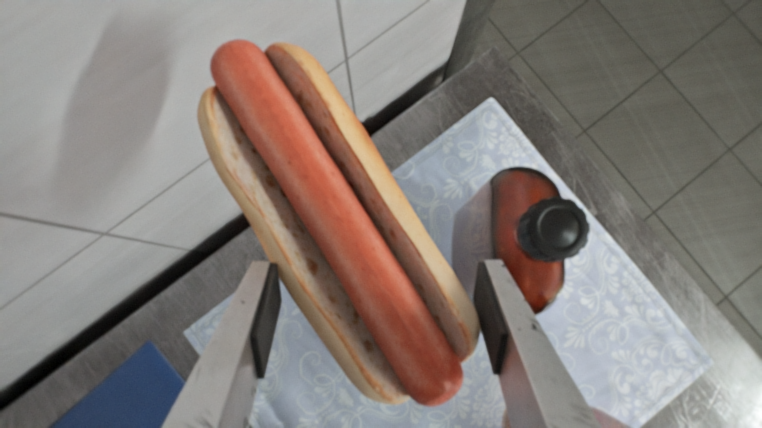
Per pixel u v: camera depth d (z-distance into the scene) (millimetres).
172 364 427
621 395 431
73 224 281
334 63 329
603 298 442
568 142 463
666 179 1371
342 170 161
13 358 393
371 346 151
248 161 156
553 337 436
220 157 150
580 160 461
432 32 400
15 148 201
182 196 347
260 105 144
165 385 421
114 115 224
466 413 426
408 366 138
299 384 426
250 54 146
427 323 142
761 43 1435
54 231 274
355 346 146
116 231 325
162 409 418
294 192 147
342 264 144
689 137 1389
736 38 1433
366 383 141
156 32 198
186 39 214
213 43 228
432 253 149
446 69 512
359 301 143
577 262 446
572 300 441
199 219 407
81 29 173
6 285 289
